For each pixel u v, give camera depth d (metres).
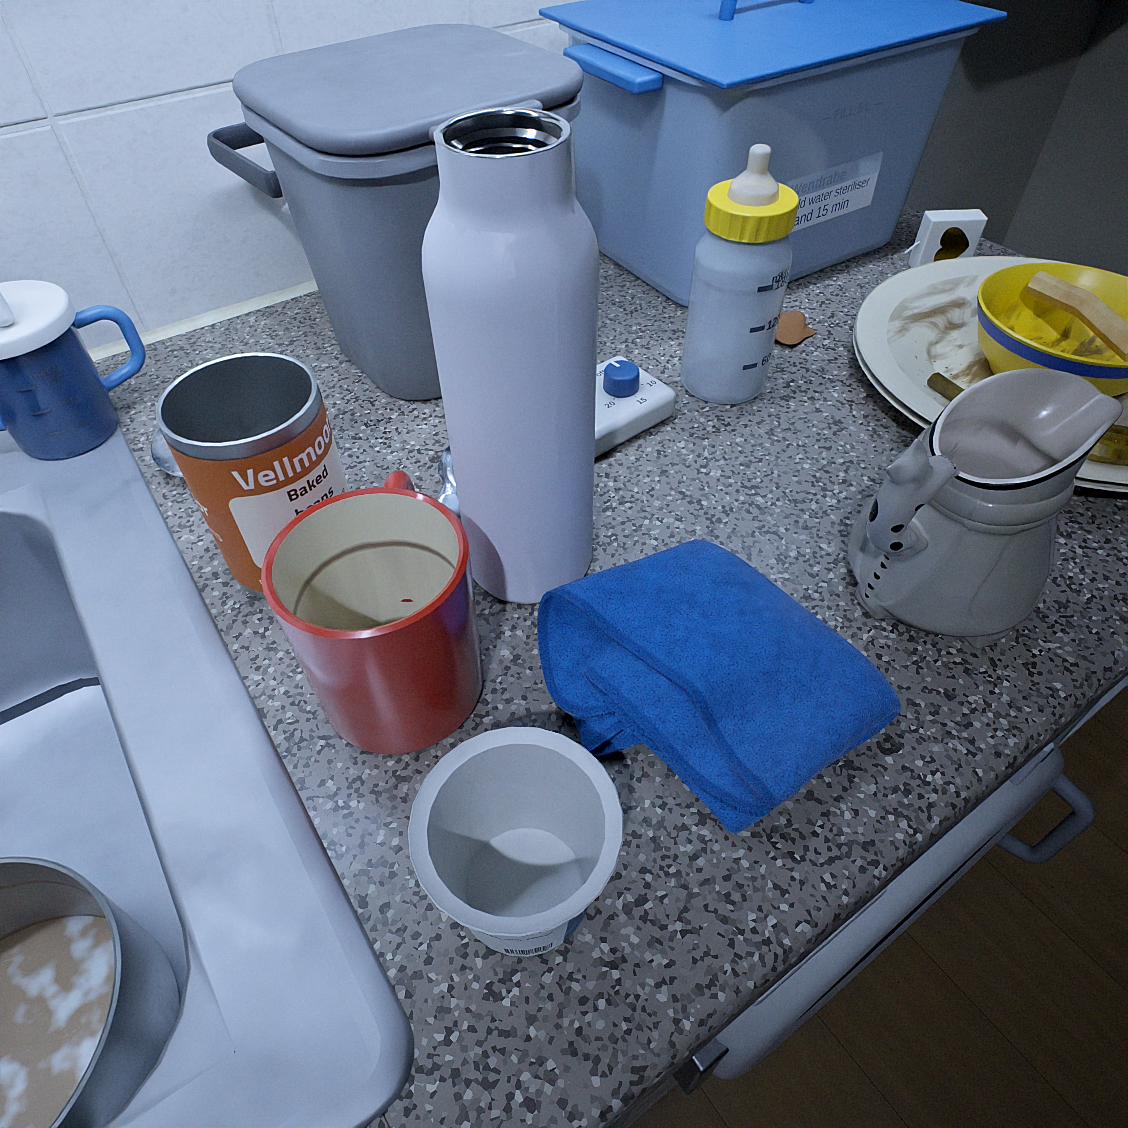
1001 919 1.156
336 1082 0.265
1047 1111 0.997
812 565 0.426
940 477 0.330
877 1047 1.048
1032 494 0.326
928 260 0.635
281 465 0.353
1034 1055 1.039
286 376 0.389
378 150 0.392
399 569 0.369
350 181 0.411
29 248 0.517
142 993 0.383
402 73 0.446
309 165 0.409
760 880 0.312
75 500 0.468
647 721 0.336
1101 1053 1.039
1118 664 0.381
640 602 0.361
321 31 0.537
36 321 0.439
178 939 0.453
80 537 0.446
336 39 0.545
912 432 0.503
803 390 0.536
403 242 0.440
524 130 0.287
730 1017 0.289
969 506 0.336
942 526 0.352
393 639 0.287
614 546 0.439
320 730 0.362
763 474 0.478
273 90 0.430
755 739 0.333
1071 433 0.348
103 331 0.574
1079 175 1.153
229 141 0.515
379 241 0.437
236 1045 0.273
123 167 0.520
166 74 0.502
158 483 0.482
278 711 0.370
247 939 0.297
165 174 0.536
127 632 0.399
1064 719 0.364
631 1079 0.269
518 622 0.403
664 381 0.546
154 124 0.515
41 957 0.443
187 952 0.297
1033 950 1.126
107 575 0.426
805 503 0.460
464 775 0.286
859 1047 1.049
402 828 0.329
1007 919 1.156
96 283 0.552
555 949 0.296
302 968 0.290
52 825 0.502
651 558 0.378
